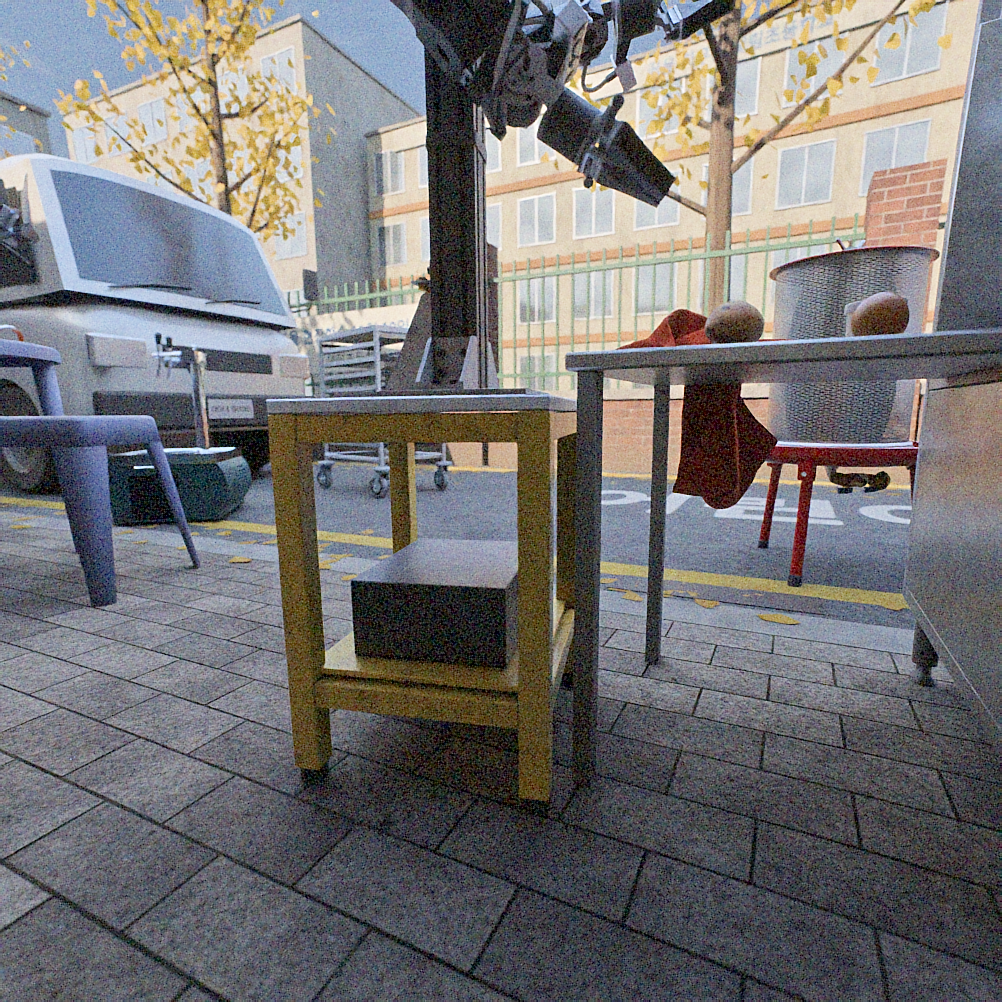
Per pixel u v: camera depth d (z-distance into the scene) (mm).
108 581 1409
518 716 639
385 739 814
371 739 814
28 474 3386
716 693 937
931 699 911
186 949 499
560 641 811
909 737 806
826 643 1132
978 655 615
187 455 2401
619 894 548
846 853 597
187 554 1911
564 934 506
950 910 533
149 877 575
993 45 837
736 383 931
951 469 765
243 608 1371
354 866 584
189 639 1183
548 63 615
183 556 1884
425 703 661
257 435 4557
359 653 734
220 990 463
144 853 606
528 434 583
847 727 832
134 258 3325
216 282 3762
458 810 666
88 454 1397
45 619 1310
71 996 464
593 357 609
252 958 489
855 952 491
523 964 480
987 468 628
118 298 3534
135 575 1664
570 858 592
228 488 2468
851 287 1452
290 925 519
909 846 607
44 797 699
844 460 1407
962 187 872
